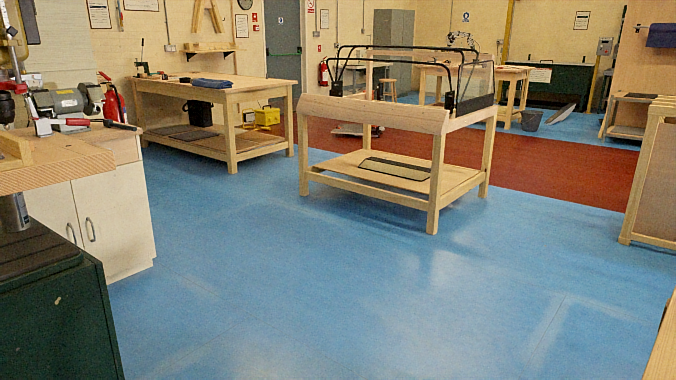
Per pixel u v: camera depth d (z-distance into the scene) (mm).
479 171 3922
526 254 2966
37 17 2386
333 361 2009
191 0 5810
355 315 2331
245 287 2579
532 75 8332
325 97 3592
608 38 7405
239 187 4193
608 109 5724
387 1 9185
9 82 971
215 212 3624
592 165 4904
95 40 5012
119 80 5311
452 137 6143
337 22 8079
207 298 2473
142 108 5435
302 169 3894
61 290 1040
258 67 6914
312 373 1939
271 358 2026
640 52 5853
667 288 2583
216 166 4825
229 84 4322
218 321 2280
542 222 3457
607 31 8023
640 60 5875
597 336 2178
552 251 3007
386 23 8779
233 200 3877
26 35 966
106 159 992
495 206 3765
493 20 9174
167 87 4909
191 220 3472
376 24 8922
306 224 3408
